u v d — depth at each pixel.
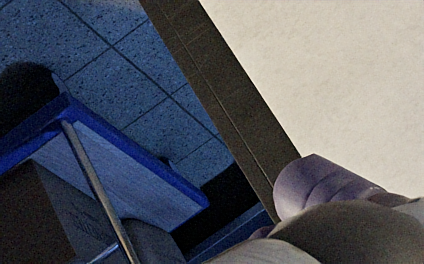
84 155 1.843
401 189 0.511
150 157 2.213
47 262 1.838
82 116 1.924
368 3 0.560
